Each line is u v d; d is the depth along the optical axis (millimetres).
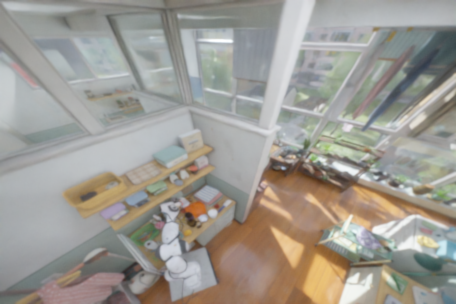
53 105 2441
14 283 976
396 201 2733
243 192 1564
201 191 1855
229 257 2051
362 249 1753
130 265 1919
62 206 901
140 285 1648
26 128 2384
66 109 699
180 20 1089
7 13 475
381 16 593
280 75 626
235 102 3882
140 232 1521
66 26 2086
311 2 469
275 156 3028
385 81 1125
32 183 737
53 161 744
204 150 1277
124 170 1052
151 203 1207
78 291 889
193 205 1745
